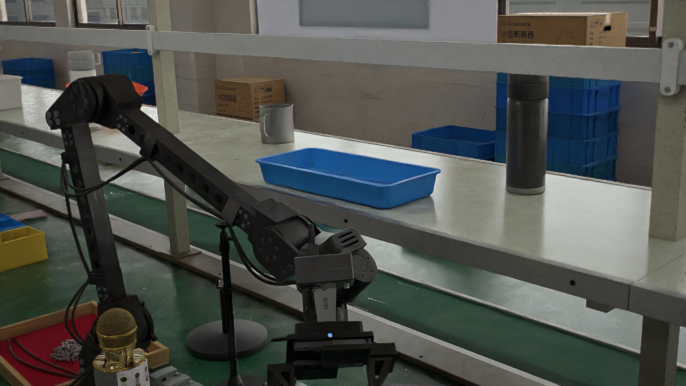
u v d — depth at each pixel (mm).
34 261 2135
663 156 1079
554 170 4451
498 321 1667
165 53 1985
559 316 1681
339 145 1820
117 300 1306
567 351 1524
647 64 1057
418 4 1328
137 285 1944
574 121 4299
